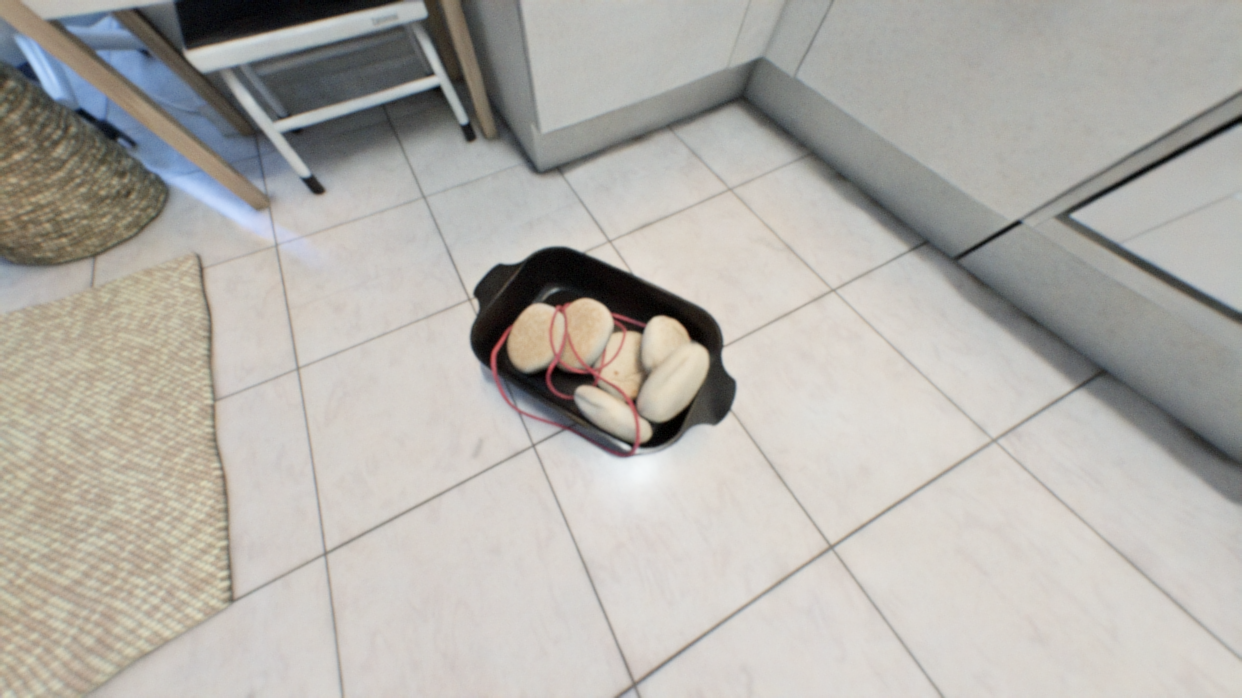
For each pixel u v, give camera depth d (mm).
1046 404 437
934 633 343
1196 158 312
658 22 479
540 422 442
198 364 479
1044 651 337
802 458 415
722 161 651
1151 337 413
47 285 553
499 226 594
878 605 352
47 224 522
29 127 484
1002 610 350
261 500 411
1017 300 494
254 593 371
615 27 458
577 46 454
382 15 498
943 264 533
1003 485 398
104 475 423
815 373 462
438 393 463
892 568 366
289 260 569
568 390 454
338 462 427
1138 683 328
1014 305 498
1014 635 342
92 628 359
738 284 528
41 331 510
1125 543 373
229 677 343
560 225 592
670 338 384
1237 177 302
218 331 513
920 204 542
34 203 504
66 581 377
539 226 592
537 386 459
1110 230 363
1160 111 326
